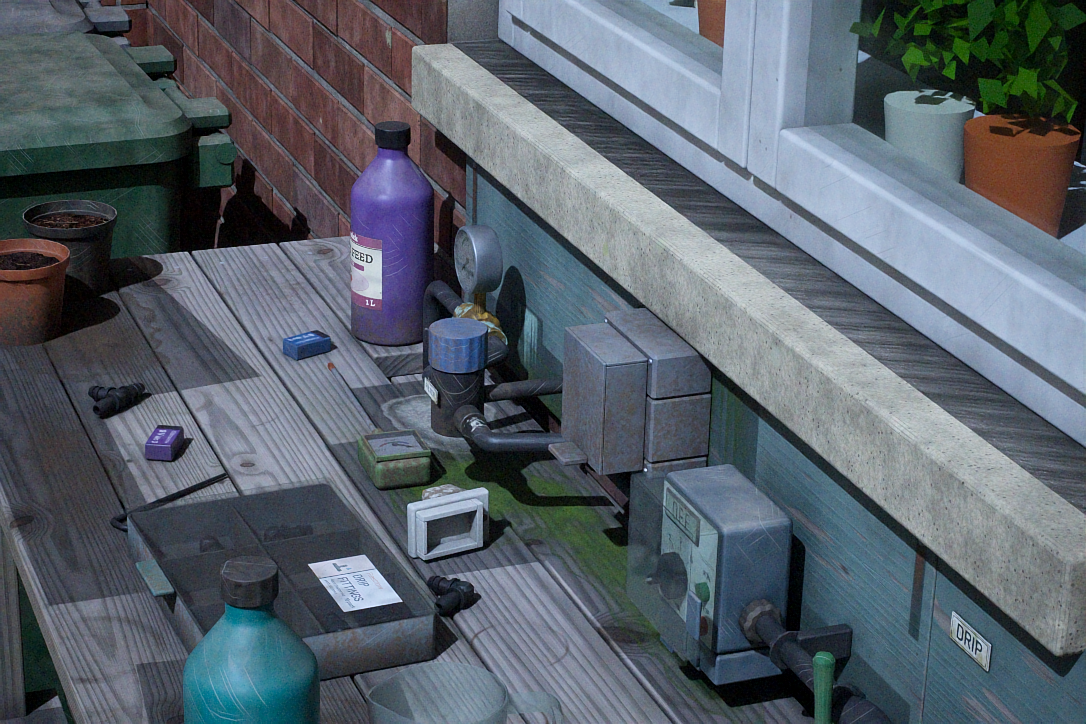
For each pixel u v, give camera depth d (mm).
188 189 3920
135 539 2025
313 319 2614
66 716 3183
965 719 1616
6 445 2277
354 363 2497
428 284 2540
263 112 3369
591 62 2305
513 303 2394
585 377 1959
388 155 2491
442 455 2282
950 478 1558
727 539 1763
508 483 2226
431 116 2513
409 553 2076
